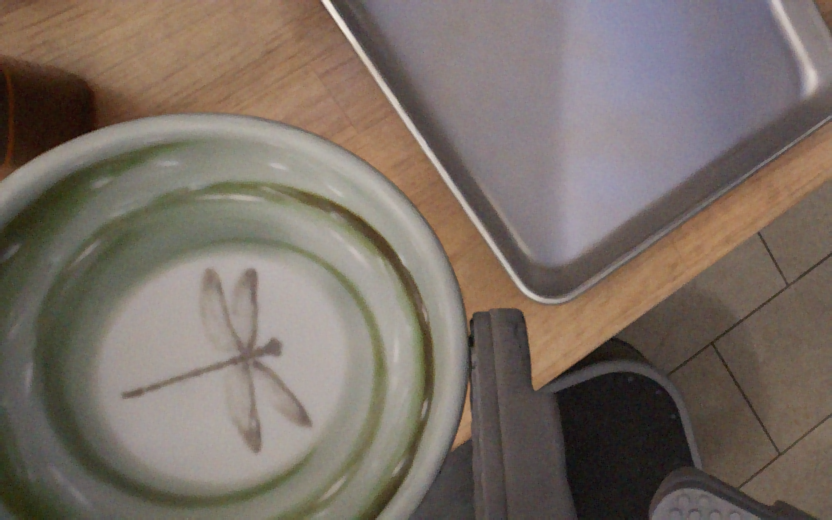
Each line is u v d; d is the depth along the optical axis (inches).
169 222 5.87
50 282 5.58
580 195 16.82
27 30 13.48
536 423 5.03
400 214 5.75
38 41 13.55
